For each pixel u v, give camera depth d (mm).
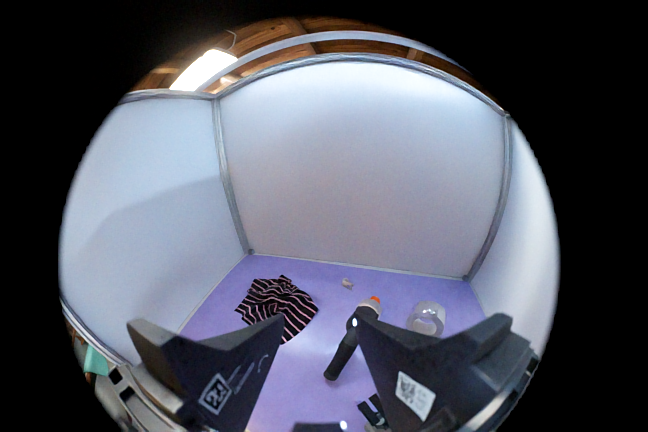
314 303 475
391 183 397
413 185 371
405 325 377
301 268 653
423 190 366
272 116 338
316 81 219
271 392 262
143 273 265
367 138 328
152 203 259
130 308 207
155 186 250
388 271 592
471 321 302
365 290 519
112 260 150
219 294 546
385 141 314
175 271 393
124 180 132
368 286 533
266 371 60
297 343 377
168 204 321
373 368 56
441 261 491
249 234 727
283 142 403
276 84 239
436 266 515
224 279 624
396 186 397
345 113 289
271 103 300
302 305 472
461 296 405
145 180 206
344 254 639
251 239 746
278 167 472
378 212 478
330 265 656
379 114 258
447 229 404
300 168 457
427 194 368
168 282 364
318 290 540
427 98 140
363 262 634
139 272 250
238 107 313
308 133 365
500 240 243
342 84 212
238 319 447
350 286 516
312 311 450
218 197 538
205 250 527
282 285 509
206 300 518
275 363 329
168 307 360
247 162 480
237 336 50
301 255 715
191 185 389
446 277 511
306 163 440
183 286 431
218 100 273
